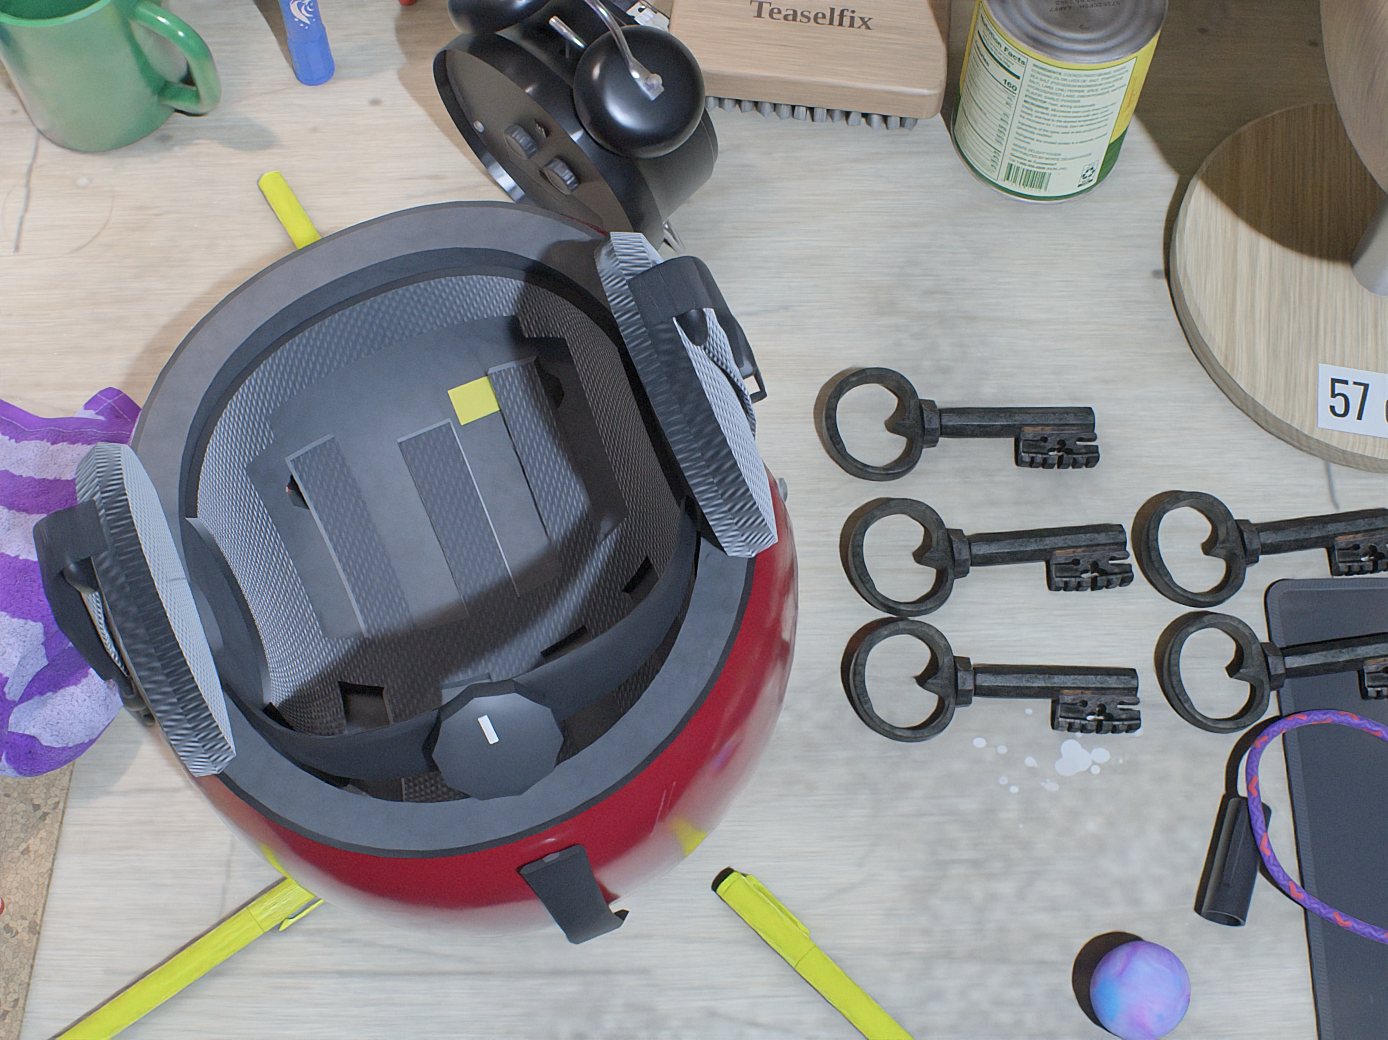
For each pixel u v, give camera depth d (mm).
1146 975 672
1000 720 748
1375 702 748
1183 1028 700
